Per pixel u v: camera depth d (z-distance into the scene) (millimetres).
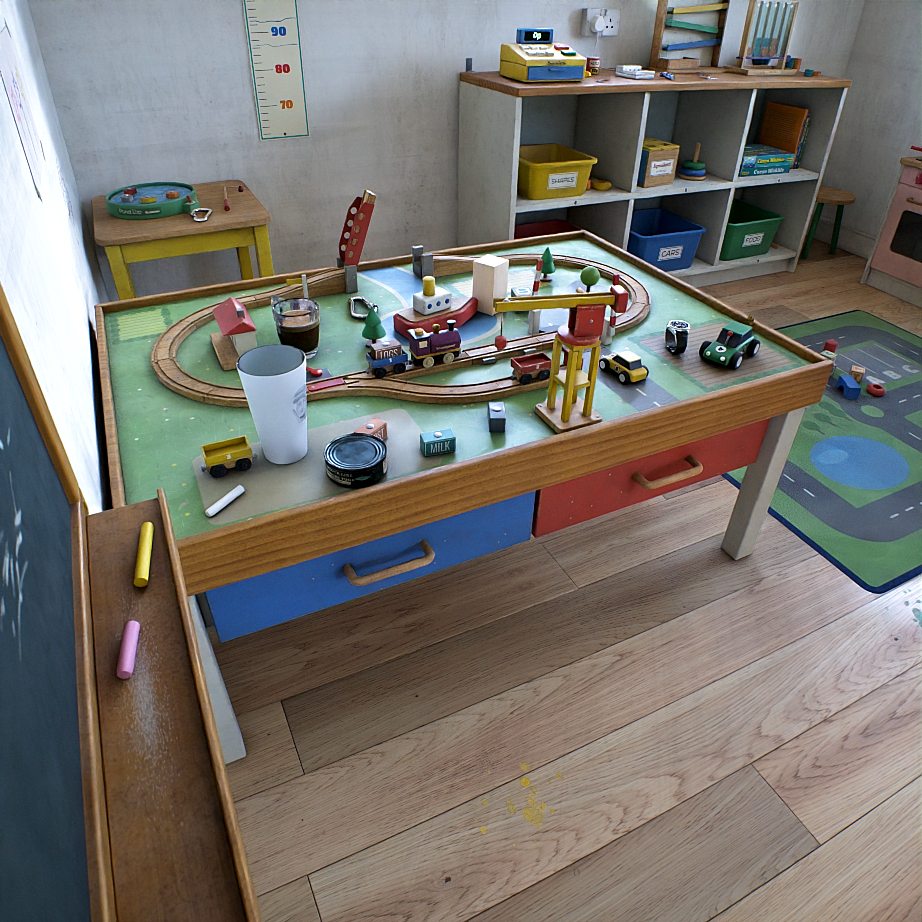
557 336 978
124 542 574
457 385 1105
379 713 1155
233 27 1874
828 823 1006
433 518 950
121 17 1745
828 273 2924
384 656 1251
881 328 2462
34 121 1182
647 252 2514
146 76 1846
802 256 3054
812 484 1688
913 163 2493
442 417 1048
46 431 545
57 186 1330
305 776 1059
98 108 1836
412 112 2232
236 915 347
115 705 447
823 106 2572
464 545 1068
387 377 1122
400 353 1117
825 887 931
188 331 1261
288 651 1255
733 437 1242
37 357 680
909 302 2685
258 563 853
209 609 910
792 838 988
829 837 989
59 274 1026
